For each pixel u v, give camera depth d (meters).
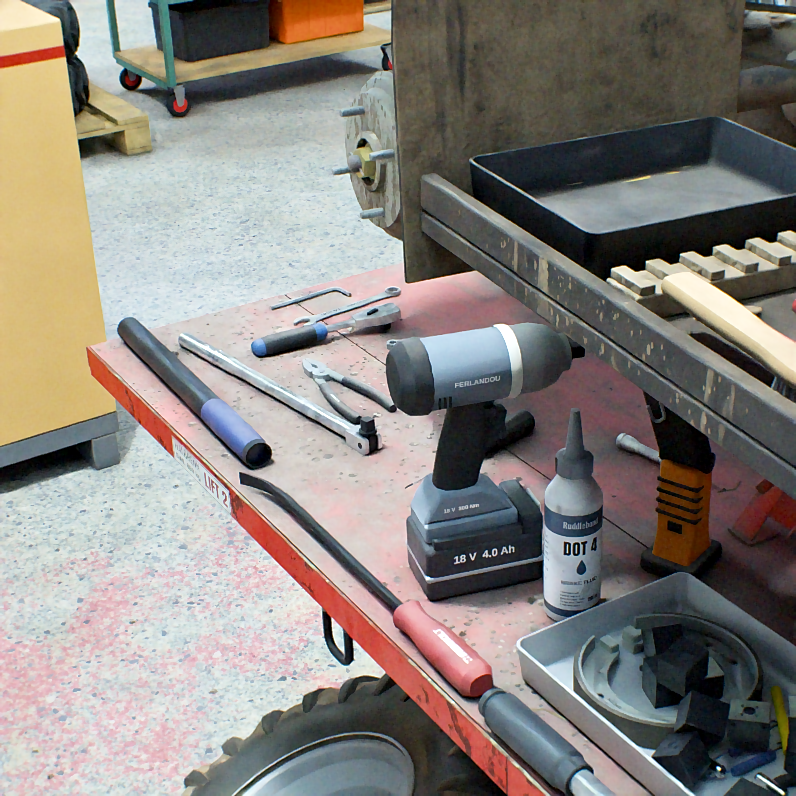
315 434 1.742
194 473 1.735
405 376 1.323
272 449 1.714
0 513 3.237
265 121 5.805
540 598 1.429
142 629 2.833
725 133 1.268
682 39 1.255
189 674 2.703
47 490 3.317
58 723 2.595
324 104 5.984
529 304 1.073
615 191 1.229
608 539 1.517
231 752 2.099
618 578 1.454
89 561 3.052
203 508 3.221
